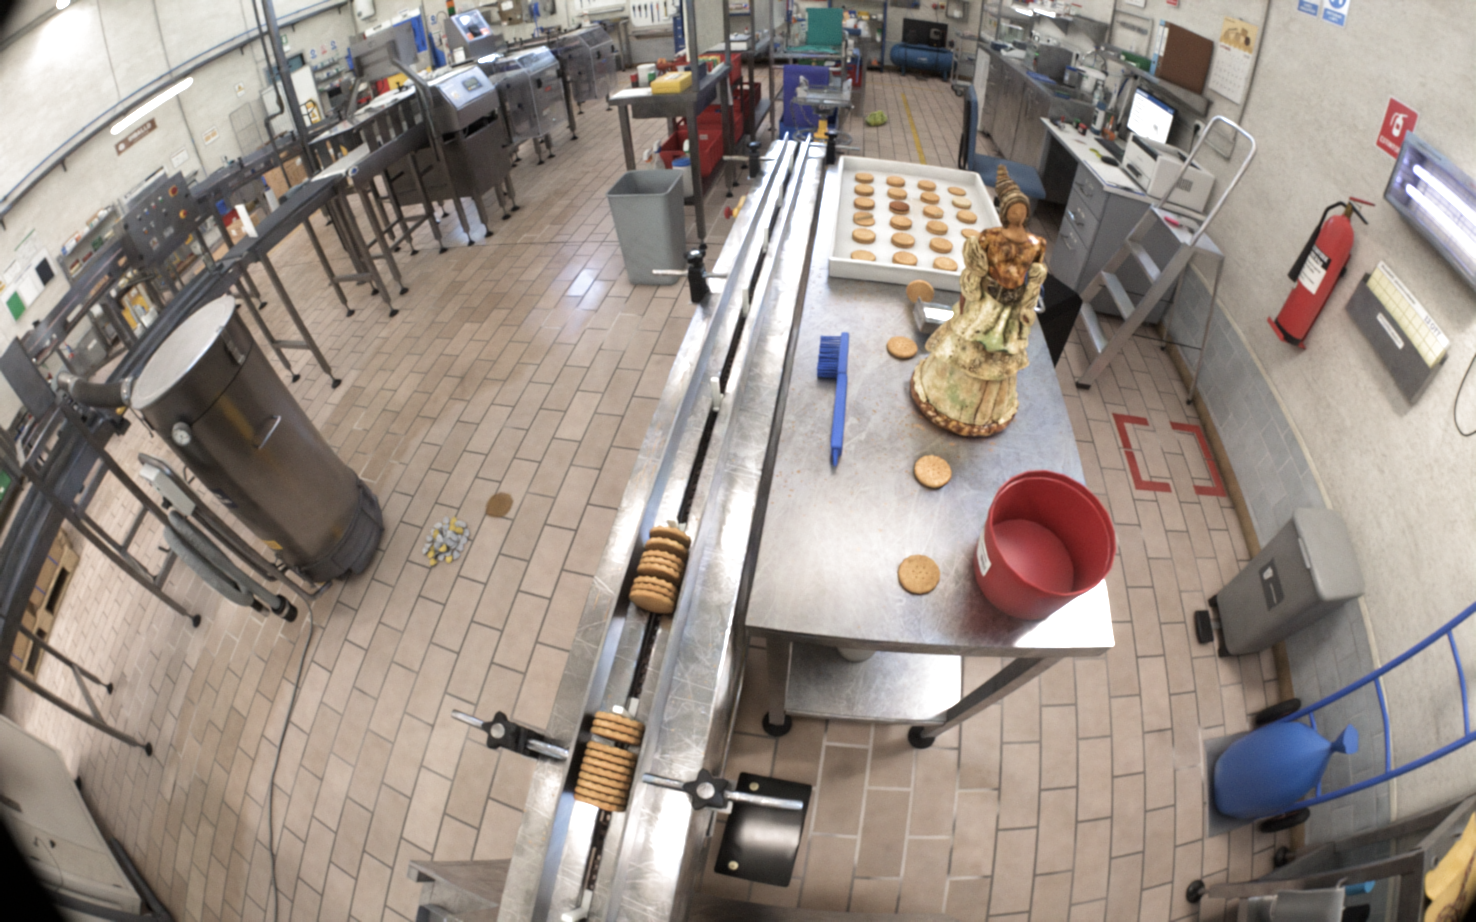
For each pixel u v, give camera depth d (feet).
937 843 3.357
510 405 6.836
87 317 8.583
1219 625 4.223
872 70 20.989
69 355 7.557
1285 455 4.373
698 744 1.620
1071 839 3.161
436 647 4.543
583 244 9.692
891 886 3.130
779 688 2.907
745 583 2.215
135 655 3.452
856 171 4.657
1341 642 2.816
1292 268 3.908
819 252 3.648
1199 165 5.791
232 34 11.657
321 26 17.262
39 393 1.840
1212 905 2.199
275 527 3.800
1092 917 2.564
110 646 3.338
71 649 2.866
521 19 20.276
